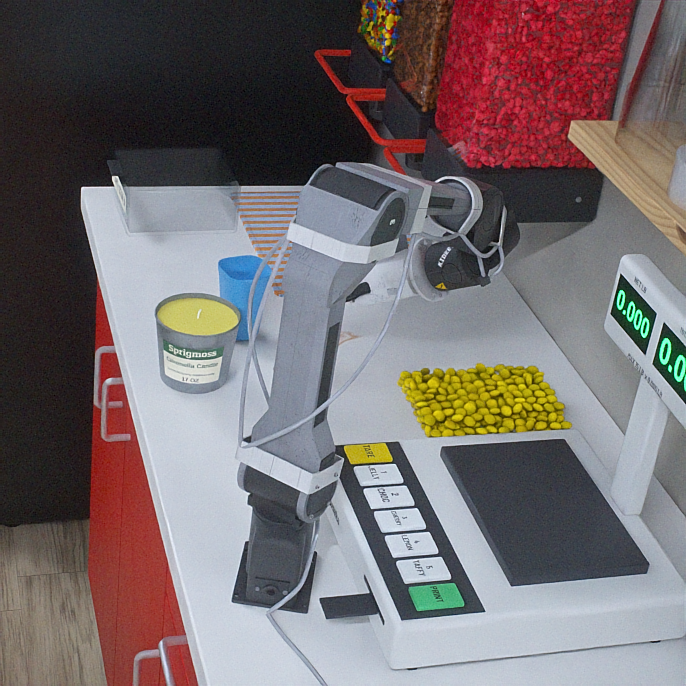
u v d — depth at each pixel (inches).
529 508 56.87
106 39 91.25
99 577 94.43
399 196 49.51
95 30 90.74
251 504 54.62
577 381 72.47
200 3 91.66
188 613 54.12
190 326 66.03
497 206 59.54
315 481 52.32
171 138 96.17
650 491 64.68
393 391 69.51
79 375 104.30
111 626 88.83
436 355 73.05
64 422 106.16
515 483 58.26
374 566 53.46
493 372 70.24
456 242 60.04
